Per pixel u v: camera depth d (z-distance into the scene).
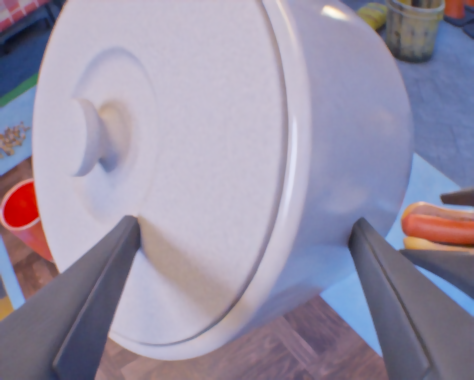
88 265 0.098
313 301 0.461
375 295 0.098
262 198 0.098
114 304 0.101
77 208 0.159
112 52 0.140
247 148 0.099
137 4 0.126
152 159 0.131
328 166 0.099
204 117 0.107
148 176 0.133
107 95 0.146
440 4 1.677
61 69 0.165
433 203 0.519
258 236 0.100
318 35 0.100
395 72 0.150
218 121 0.104
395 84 0.145
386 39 1.911
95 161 0.130
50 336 0.071
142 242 0.129
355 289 0.463
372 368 0.400
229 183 0.103
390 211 0.150
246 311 0.106
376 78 0.128
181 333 0.122
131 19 0.128
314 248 0.108
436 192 0.529
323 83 0.096
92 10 0.146
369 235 0.113
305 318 0.449
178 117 0.114
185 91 0.112
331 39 0.106
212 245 0.109
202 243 0.111
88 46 0.149
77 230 0.160
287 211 0.095
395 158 0.138
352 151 0.109
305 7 0.101
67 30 0.162
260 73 0.096
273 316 0.125
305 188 0.093
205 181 0.108
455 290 0.438
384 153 0.129
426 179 0.545
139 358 0.442
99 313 0.090
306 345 0.429
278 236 0.097
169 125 0.117
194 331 0.118
